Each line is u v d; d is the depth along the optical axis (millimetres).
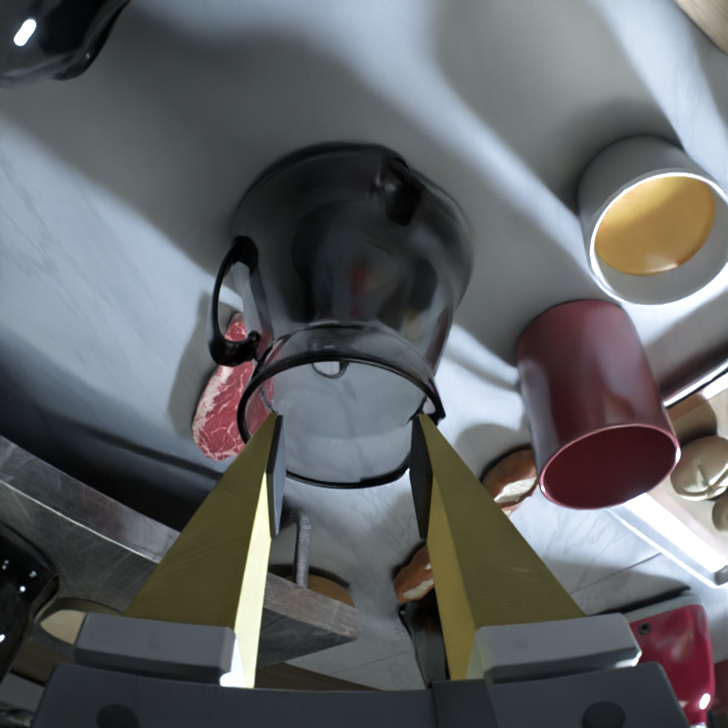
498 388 426
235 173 317
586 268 356
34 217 331
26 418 461
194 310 382
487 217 334
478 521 134
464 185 321
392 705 76
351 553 588
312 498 522
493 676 88
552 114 291
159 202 328
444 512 138
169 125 296
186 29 261
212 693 76
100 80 276
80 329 393
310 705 76
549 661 89
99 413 452
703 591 694
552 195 323
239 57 272
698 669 593
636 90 277
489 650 92
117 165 311
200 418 438
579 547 585
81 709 69
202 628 94
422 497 160
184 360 412
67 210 329
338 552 587
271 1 253
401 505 527
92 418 457
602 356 335
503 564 120
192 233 343
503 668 89
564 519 546
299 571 476
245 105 290
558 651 91
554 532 562
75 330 394
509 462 464
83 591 412
